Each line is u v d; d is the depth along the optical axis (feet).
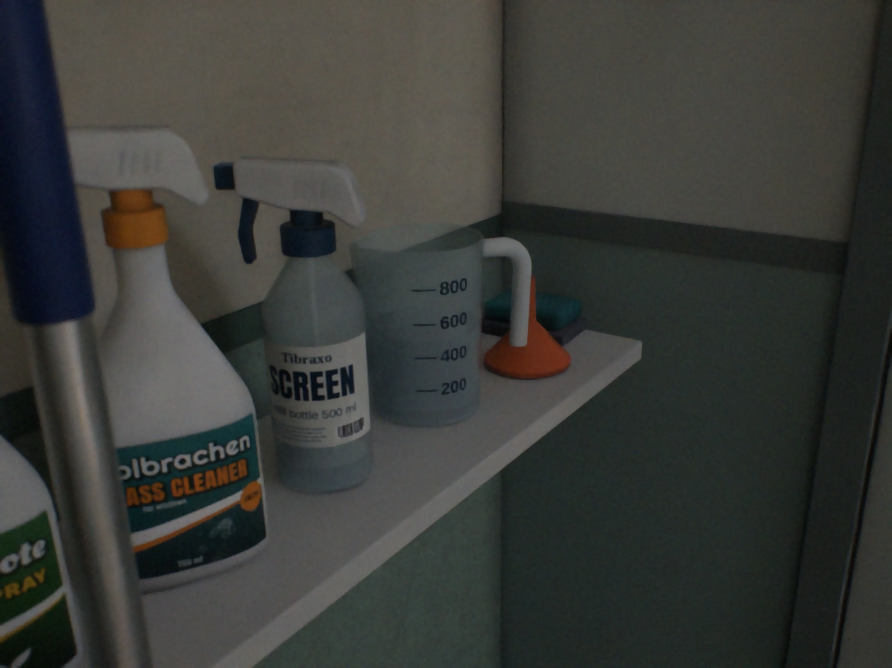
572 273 3.195
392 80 2.623
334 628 2.912
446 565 3.456
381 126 2.622
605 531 3.468
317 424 1.962
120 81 1.880
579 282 3.189
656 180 2.904
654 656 3.518
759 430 2.962
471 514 3.546
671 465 3.202
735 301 2.872
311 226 1.885
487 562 3.746
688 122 2.783
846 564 2.890
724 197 2.790
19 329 1.799
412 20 2.646
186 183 1.528
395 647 3.257
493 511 3.701
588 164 3.028
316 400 1.940
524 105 3.101
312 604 1.711
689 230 2.882
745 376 2.931
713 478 3.118
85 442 1.021
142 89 1.928
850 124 2.516
